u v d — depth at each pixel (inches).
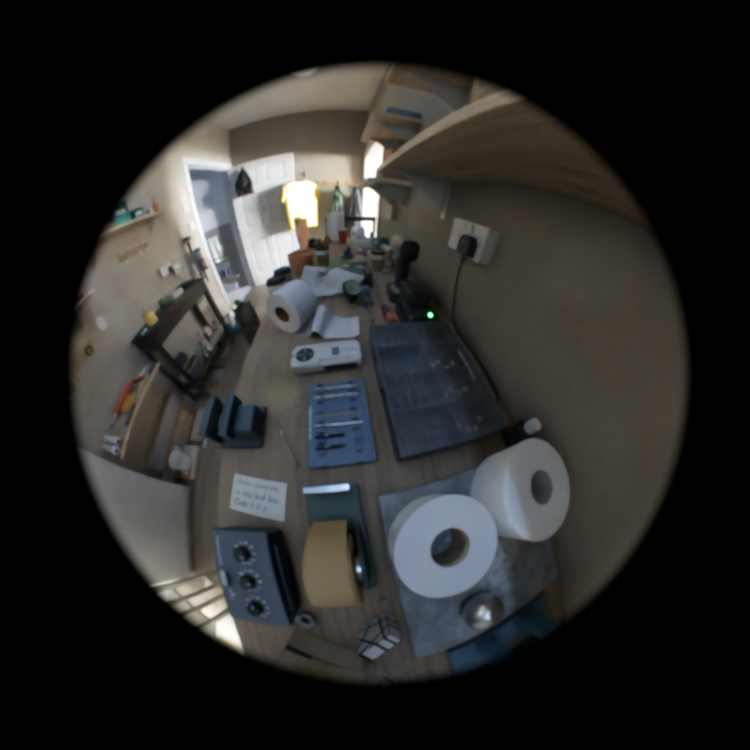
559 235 5.52
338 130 35.69
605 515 3.04
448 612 3.87
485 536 5.52
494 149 3.22
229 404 8.85
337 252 36.07
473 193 10.69
